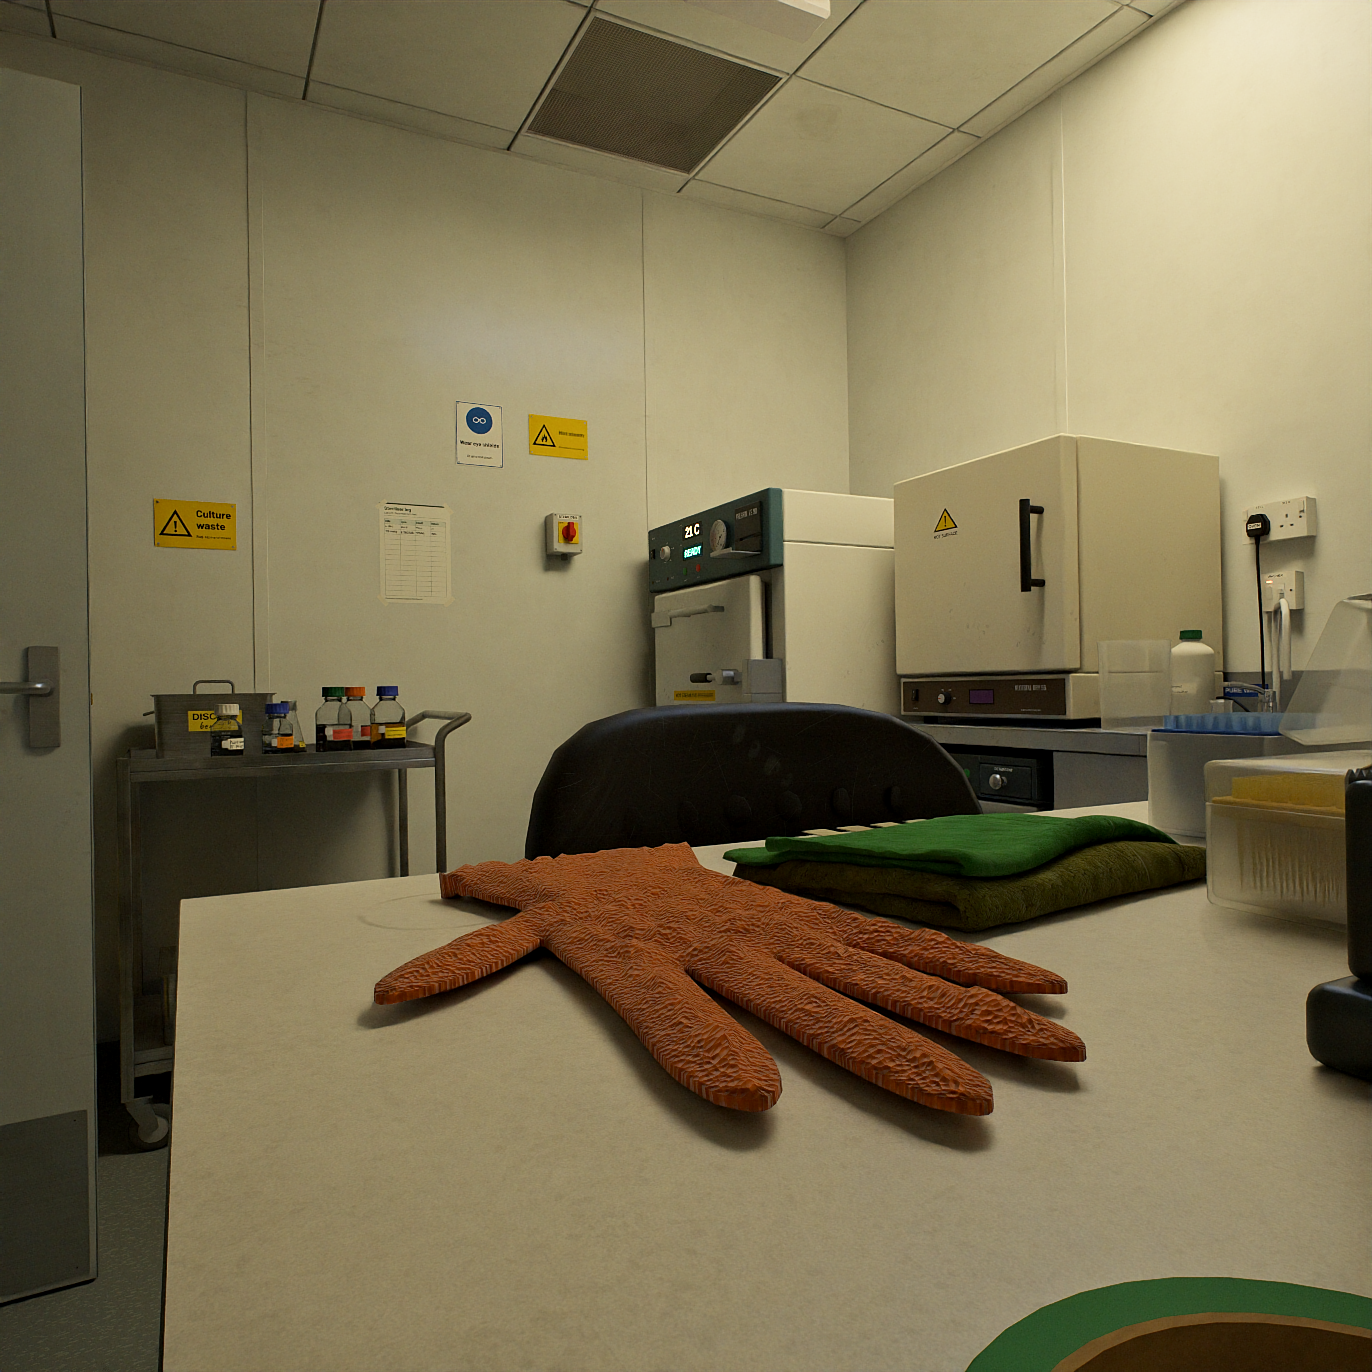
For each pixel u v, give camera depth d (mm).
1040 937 386
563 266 3128
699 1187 197
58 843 1630
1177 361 2436
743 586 2574
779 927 353
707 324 3371
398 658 2874
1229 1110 228
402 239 2893
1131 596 2158
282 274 2738
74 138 1653
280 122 2740
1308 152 2146
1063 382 2748
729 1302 160
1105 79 2614
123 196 2560
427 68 2620
